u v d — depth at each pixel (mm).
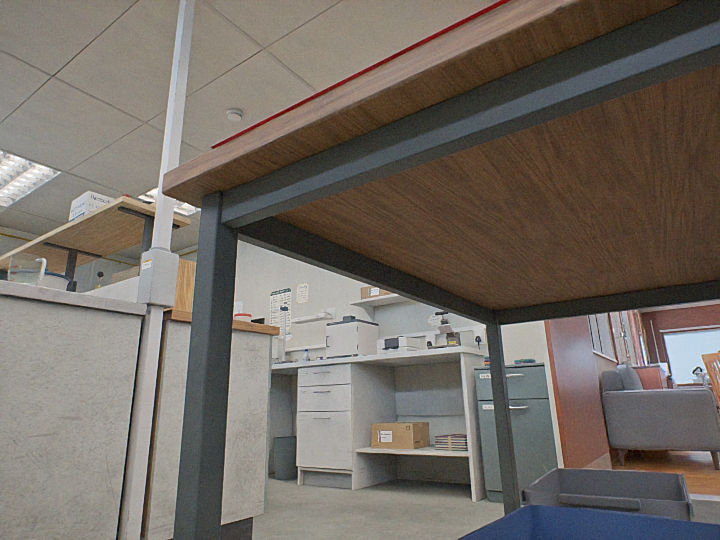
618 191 691
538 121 427
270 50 2662
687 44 352
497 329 1529
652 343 10722
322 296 4362
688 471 3454
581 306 1403
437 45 432
